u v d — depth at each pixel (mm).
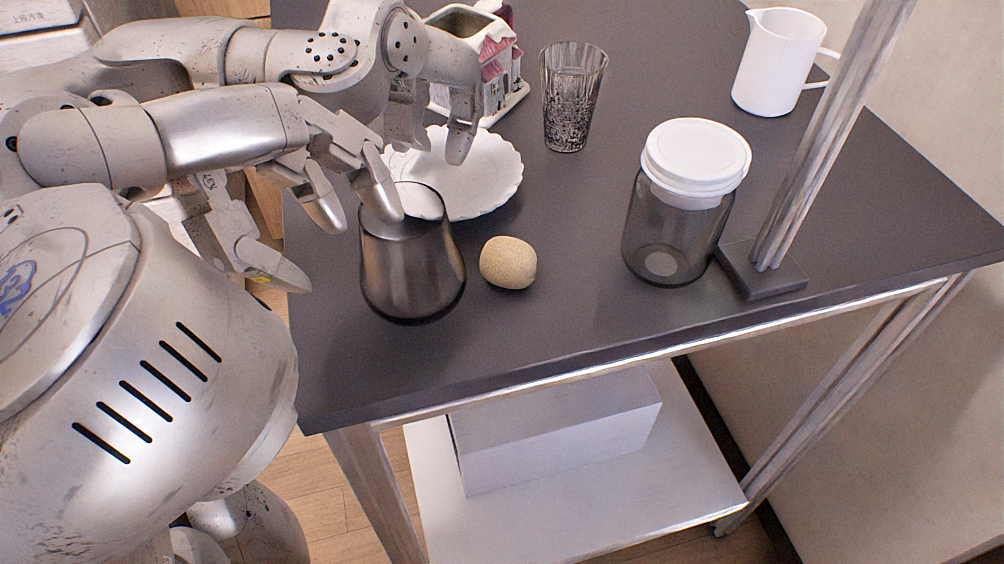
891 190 598
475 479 1029
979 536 751
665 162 420
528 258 484
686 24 824
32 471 121
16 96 232
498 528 1050
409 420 499
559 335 485
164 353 132
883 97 759
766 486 1022
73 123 242
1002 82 609
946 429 771
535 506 1075
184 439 135
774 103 661
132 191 301
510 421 979
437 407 498
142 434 128
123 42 375
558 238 556
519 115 683
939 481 798
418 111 491
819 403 836
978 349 702
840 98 383
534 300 509
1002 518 713
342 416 447
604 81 729
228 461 150
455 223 569
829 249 545
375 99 389
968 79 644
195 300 144
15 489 121
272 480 1344
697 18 836
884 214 576
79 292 129
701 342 540
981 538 749
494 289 517
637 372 1037
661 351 533
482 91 541
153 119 274
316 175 396
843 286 517
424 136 517
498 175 590
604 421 991
